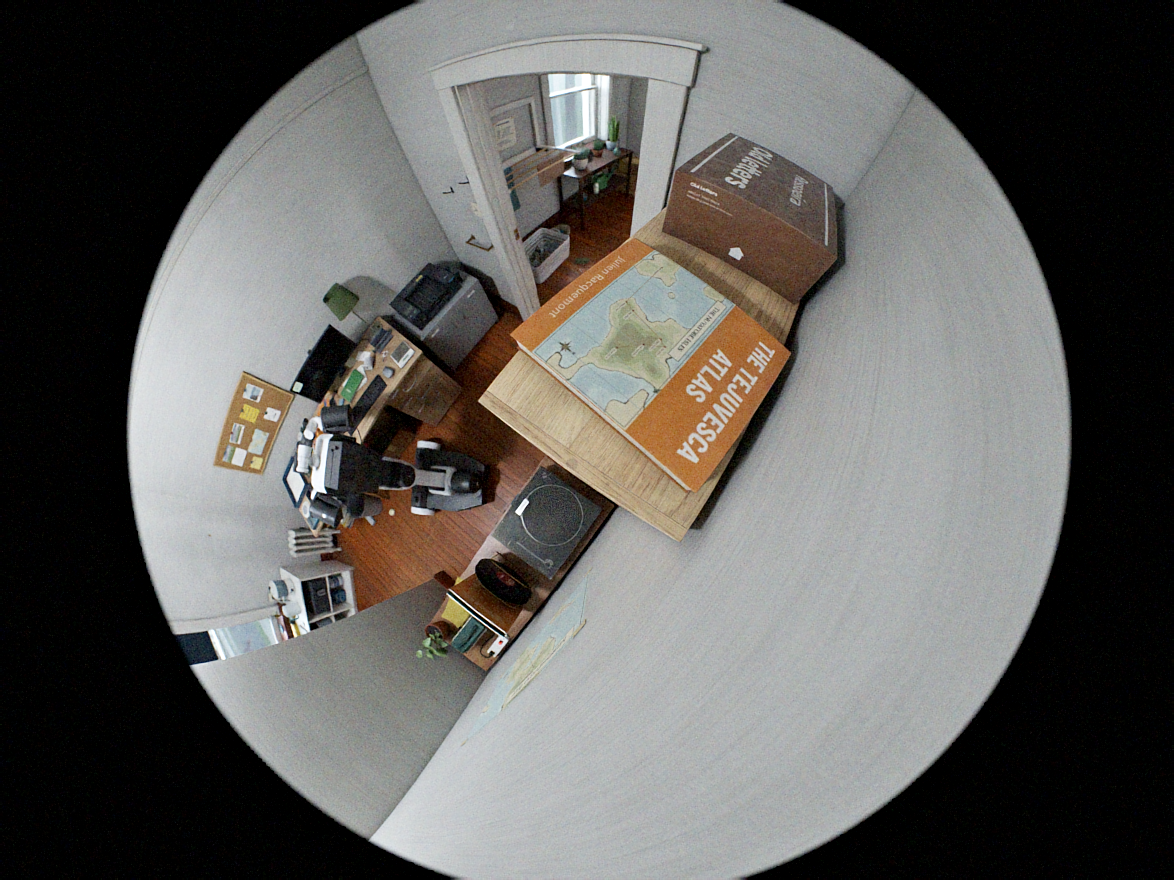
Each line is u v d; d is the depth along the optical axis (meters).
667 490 0.322
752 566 0.186
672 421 0.303
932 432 0.079
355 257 1.166
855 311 0.216
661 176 0.624
